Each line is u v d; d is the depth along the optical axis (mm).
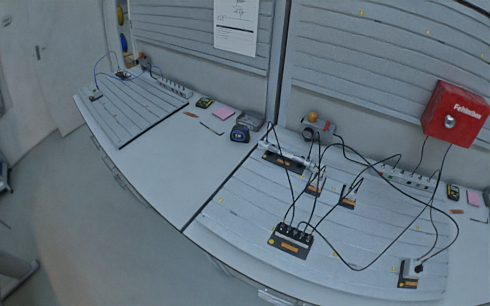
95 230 717
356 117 666
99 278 427
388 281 297
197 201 486
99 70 1616
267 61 713
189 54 901
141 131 666
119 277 528
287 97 764
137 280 577
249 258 371
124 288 478
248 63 749
